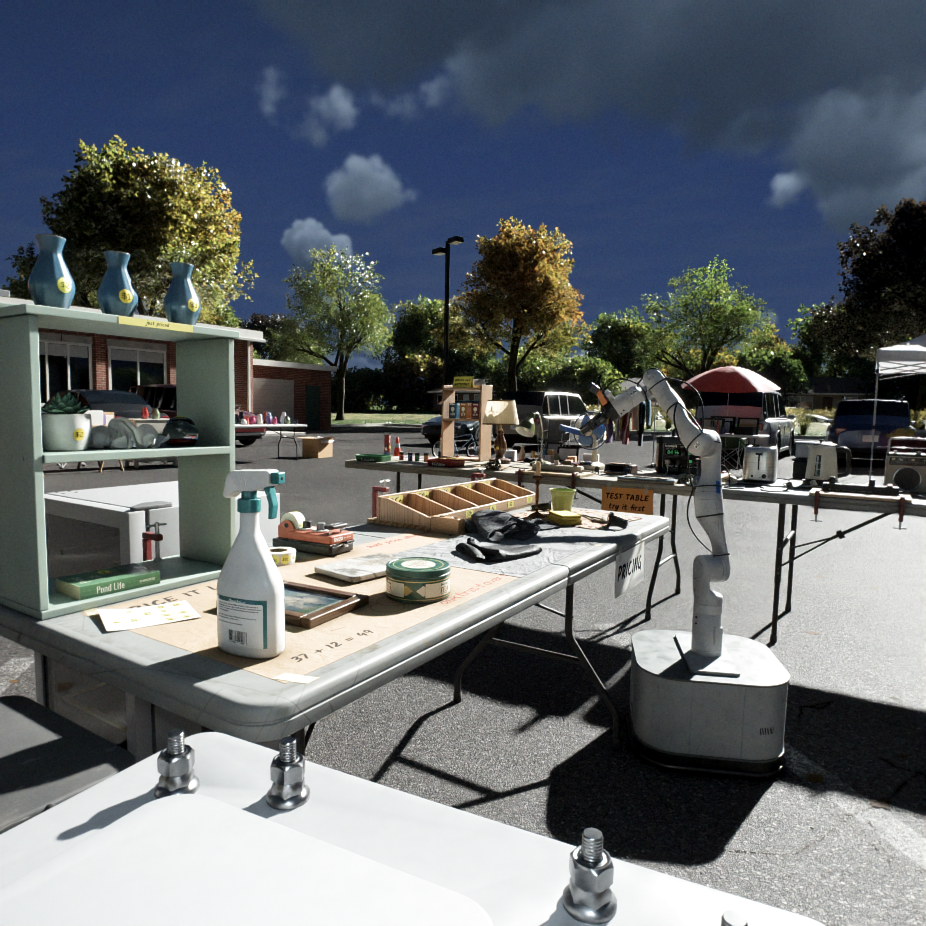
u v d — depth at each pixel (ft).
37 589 3.525
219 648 3.187
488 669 9.190
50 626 3.444
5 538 3.694
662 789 6.293
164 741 5.216
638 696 6.911
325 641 3.316
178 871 0.886
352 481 32.557
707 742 6.526
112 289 3.986
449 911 0.827
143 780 1.439
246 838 0.960
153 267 107.309
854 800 6.127
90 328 4.013
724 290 126.146
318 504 24.600
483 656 9.676
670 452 12.368
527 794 6.182
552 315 131.168
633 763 6.762
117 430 4.046
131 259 103.959
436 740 7.176
